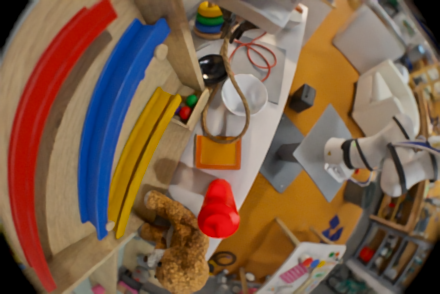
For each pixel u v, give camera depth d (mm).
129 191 185
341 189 1056
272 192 1063
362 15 453
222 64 317
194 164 316
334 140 459
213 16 265
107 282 184
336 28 1210
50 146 62
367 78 850
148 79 187
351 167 352
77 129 96
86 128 104
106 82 107
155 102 229
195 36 340
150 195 255
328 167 475
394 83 548
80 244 99
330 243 685
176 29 120
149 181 298
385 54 544
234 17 151
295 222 1041
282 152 940
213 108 324
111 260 195
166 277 119
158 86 223
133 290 426
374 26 423
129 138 201
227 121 322
